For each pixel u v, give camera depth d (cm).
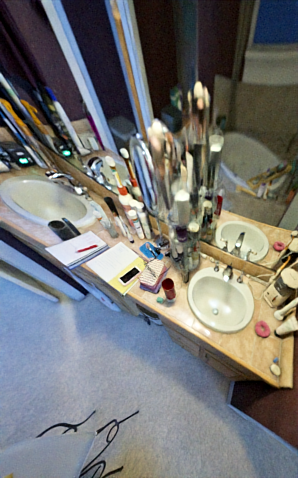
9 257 120.6
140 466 105.8
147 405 120.7
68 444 73.9
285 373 55.5
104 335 147.3
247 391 88.2
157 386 127.3
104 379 129.1
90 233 90.1
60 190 107.0
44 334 146.3
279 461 111.2
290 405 49.8
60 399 123.4
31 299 161.9
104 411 119.0
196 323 68.6
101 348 141.2
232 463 108.1
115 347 142.0
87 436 75.2
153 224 98.4
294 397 49.1
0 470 72.4
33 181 104.5
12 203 92.9
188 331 66.9
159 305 72.3
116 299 117.4
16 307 157.4
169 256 88.8
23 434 115.9
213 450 110.1
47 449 73.7
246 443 113.3
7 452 74.6
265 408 63.0
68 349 140.3
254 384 81.4
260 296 78.2
